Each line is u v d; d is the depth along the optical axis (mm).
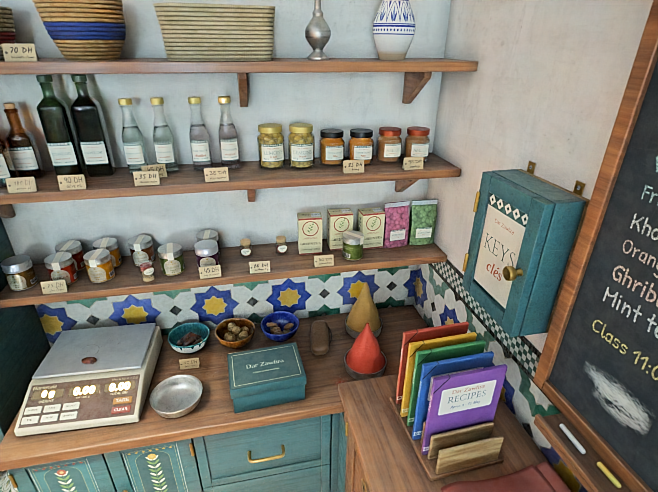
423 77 1092
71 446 1040
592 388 764
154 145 1080
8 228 1170
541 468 834
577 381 799
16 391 1149
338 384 1117
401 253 1306
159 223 1257
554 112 813
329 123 1231
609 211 695
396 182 1350
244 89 1045
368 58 1140
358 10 1111
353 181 1116
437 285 1387
